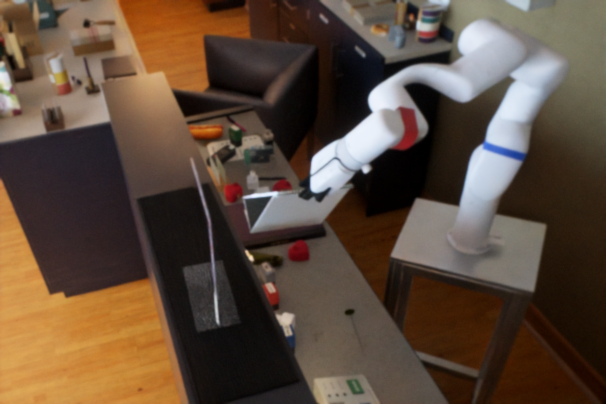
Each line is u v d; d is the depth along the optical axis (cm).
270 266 165.0
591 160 207.7
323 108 347.4
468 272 165.6
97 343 271.4
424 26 264.2
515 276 163.3
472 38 127.4
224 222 156.3
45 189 248.4
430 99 283.9
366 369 146.1
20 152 234.8
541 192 235.1
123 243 278.3
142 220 159.9
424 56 267.5
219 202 163.9
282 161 216.0
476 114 262.9
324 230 182.1
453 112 279.3
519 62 123.9
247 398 116.3
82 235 268.8
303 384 117.8
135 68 270.4
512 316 167.3
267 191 195.6
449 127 285.4
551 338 248.7
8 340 276.8
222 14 554.3
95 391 252.0
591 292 222.8
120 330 276.1
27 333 279.1
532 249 170.6
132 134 194.2
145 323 278.1
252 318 130.7
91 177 250.7
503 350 178.0
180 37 522.4
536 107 140.1
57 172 244.8
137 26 547.3
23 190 246.0
